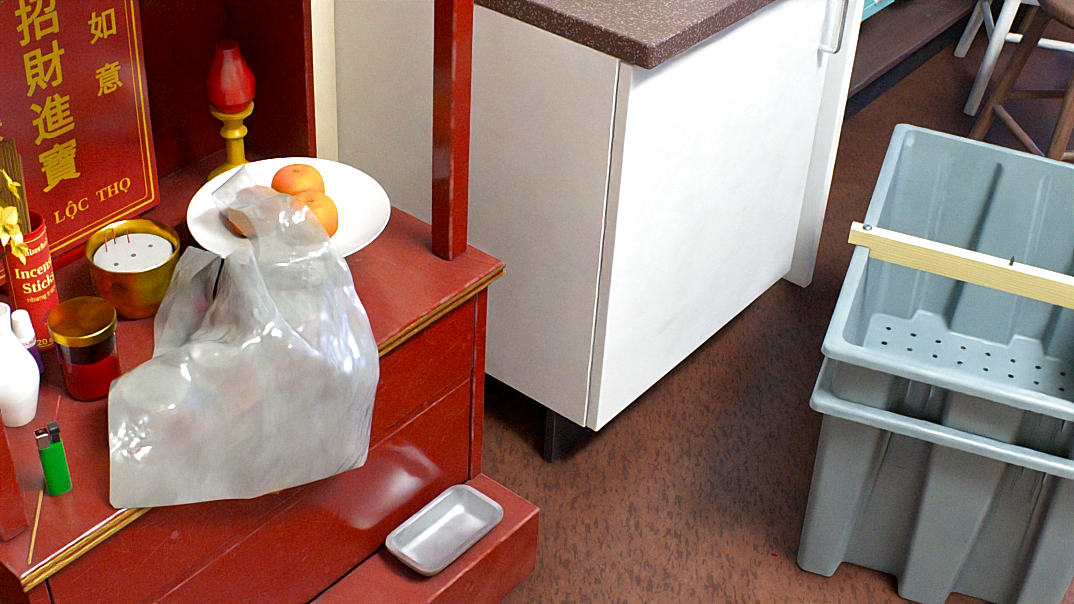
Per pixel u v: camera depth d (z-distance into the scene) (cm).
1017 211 204.0
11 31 138.6
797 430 210.2
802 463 204.1
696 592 182.6
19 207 137.1
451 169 154.2
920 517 173.1
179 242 149.1
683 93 171.9
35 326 142.3
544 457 202.4
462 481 180.3
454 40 144.8
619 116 164.0
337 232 154.7
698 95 175.4
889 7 313.7
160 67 165.6
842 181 271.2
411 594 164.6
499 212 184.9
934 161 205.2
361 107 193.7
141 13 159.6
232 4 168.9
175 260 148.2
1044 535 167.3
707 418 211.6
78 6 144.2
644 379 198.2
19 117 144.1
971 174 206.5
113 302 146.9
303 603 161.8
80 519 125.1
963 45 319.5
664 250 186.0
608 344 184.3
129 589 134.1
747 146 193.6
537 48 167.3
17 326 136.9
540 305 188.0
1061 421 158.9
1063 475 158.7
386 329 150.6
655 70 164.0
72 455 132.0
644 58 157.3
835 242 253.2
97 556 128.3
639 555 187.8
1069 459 159.9
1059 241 206.5
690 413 212.4
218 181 159.7
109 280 145.2
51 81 145.6
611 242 174.3
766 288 221.7
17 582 119.7
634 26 160.0
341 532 162.1
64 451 125.5
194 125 174.4
